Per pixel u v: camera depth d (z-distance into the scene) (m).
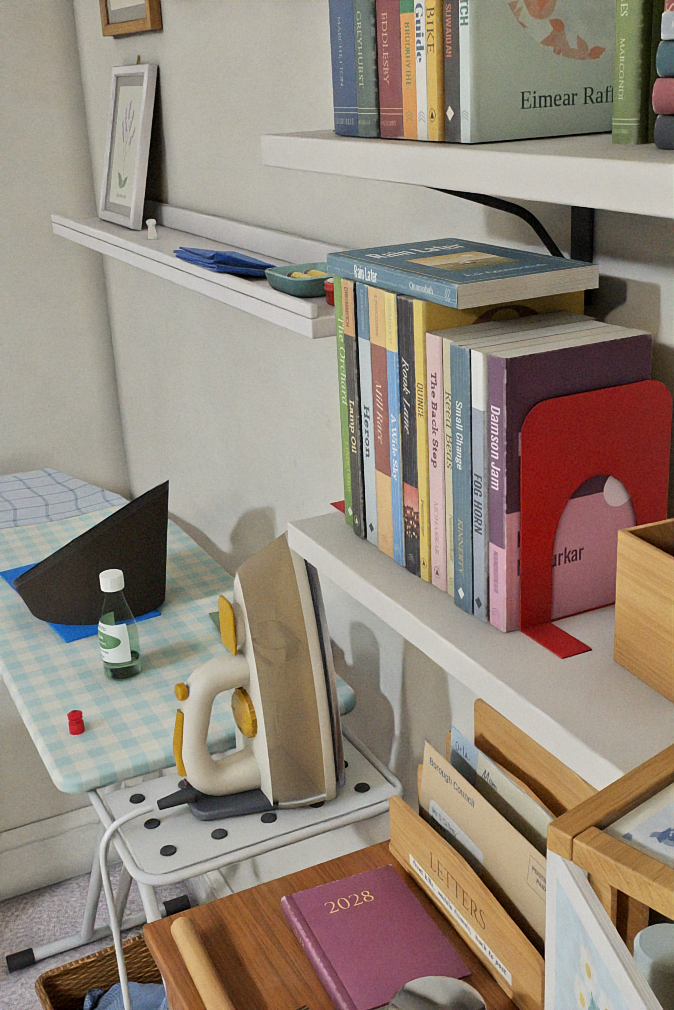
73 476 2.171
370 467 0.887
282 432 1.477
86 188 2.031
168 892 2.338
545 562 0.753
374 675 1.367
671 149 0.555
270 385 1.482
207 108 1.491
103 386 2.146
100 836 1.795
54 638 1.469
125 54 1.742
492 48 0.639
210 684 1.099
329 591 1.440
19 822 2.328
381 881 1.037
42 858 2.354
